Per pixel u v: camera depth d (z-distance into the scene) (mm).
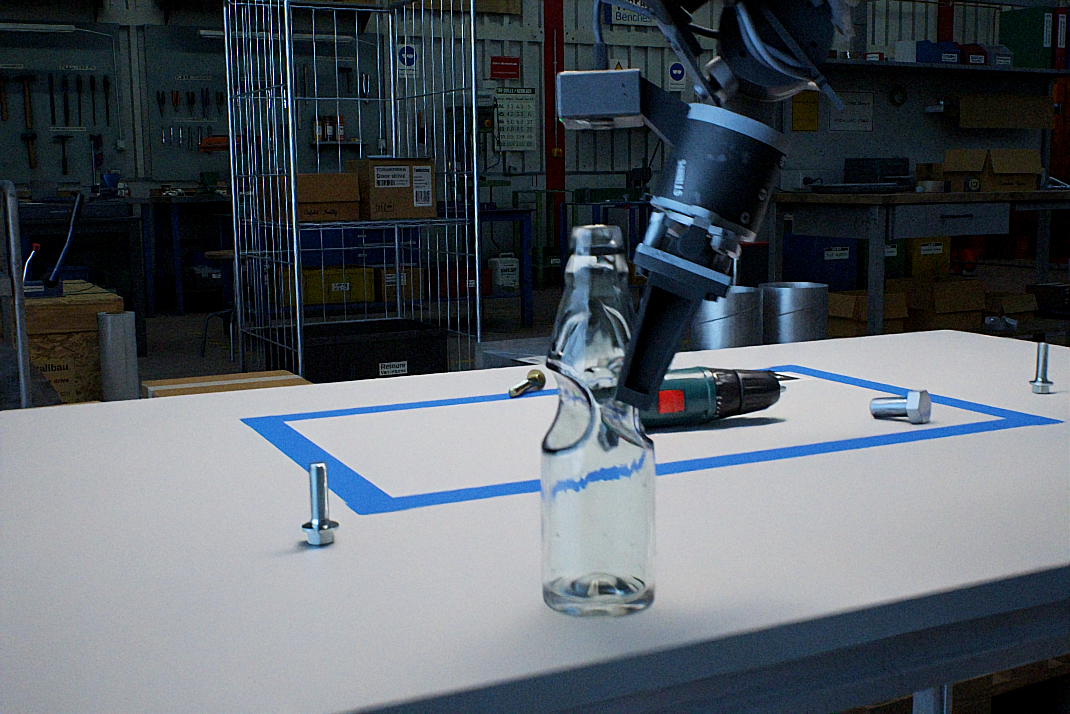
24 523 831
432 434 1102
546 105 11316
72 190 9473
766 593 675
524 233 8172
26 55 9197
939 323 6051
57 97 9336
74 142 9435
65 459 1021
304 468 978
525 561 737
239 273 4883
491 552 755
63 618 649
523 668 577
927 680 695
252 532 804
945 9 13460
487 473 955
